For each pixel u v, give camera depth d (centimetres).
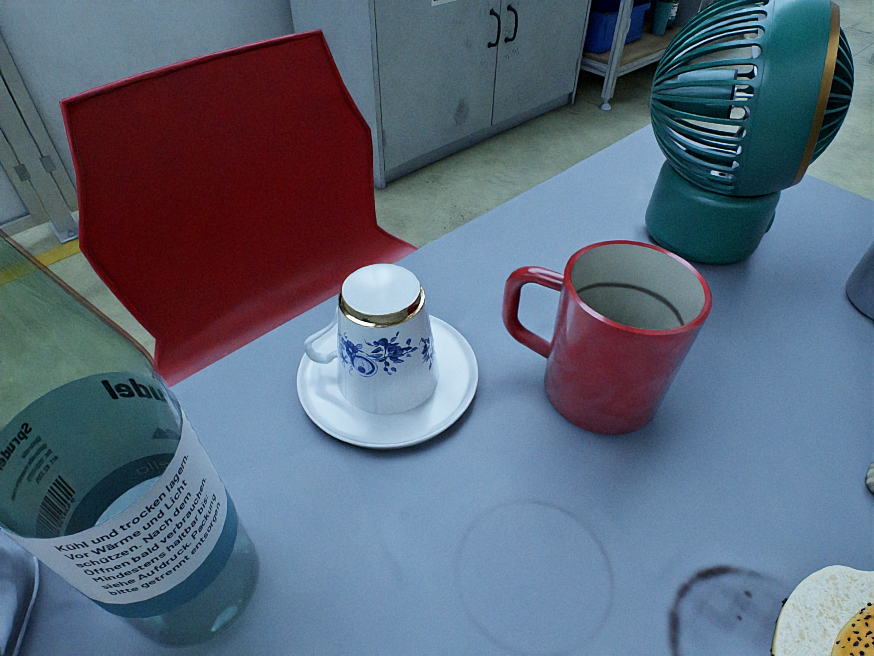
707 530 29.9
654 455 33.4
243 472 32.1
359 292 31.3
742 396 36.7
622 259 33.5
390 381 32.8
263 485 31.5
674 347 28.3
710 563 28.6
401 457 33.0
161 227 66.9
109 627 25.8
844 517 30.4
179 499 19.0
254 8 179.5
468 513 30.5
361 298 30.9
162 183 65.0
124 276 64.8
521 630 26.2
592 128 233.1
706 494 31.5
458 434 34.3
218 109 66.8
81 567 17.7
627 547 29.2
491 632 26.1
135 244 64.9
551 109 245.1
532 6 197.9
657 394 31.6
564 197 54.5
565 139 224.9
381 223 178.9
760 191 40.1
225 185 71.5
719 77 40.0
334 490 31.4
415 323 31.3
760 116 34.8
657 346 27.9
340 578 27.8
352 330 31.0
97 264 61.3
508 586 27.7
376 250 89.0
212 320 75.4
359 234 87.5
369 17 153.7
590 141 224.2
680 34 38.9
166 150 64.0
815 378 37.9
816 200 55.4
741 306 43.3
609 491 31.6
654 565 28.5
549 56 220.5
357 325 30.6
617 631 26.2
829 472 32.5
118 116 58.4
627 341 27.9
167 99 62.1
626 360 28.9
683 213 44.5
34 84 147.5
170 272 69.8
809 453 33.5
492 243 48.7
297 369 37.9
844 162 217.8
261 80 68.7
